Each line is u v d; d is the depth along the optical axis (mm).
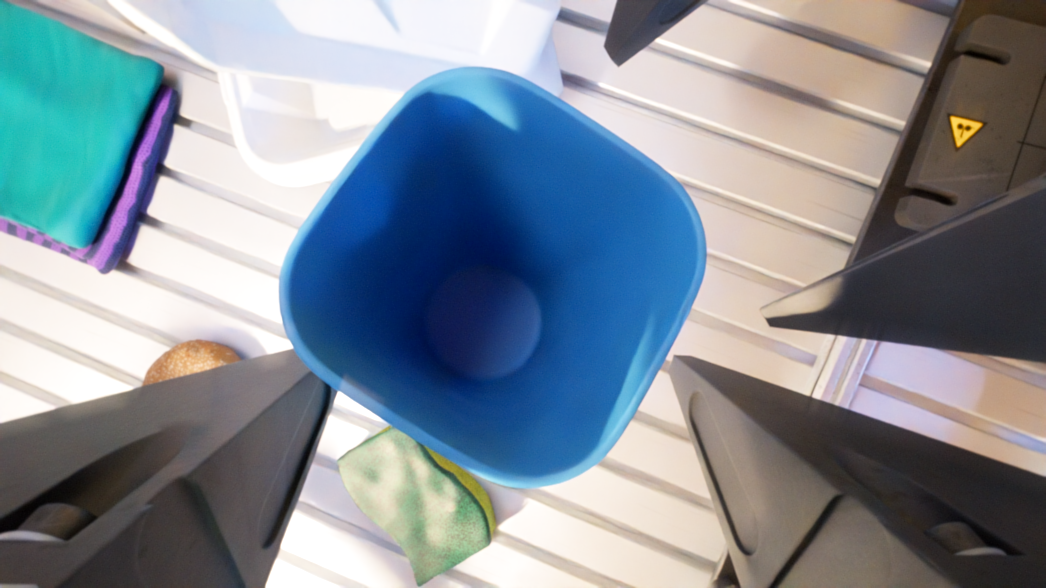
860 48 311
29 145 338
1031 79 265
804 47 309
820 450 60
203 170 350
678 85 317
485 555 341
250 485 58
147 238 356
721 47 314
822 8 308
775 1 310
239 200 361
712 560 328
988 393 307
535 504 337
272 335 350
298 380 72
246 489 58
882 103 306
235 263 350
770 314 92
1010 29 265
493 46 229
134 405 60
